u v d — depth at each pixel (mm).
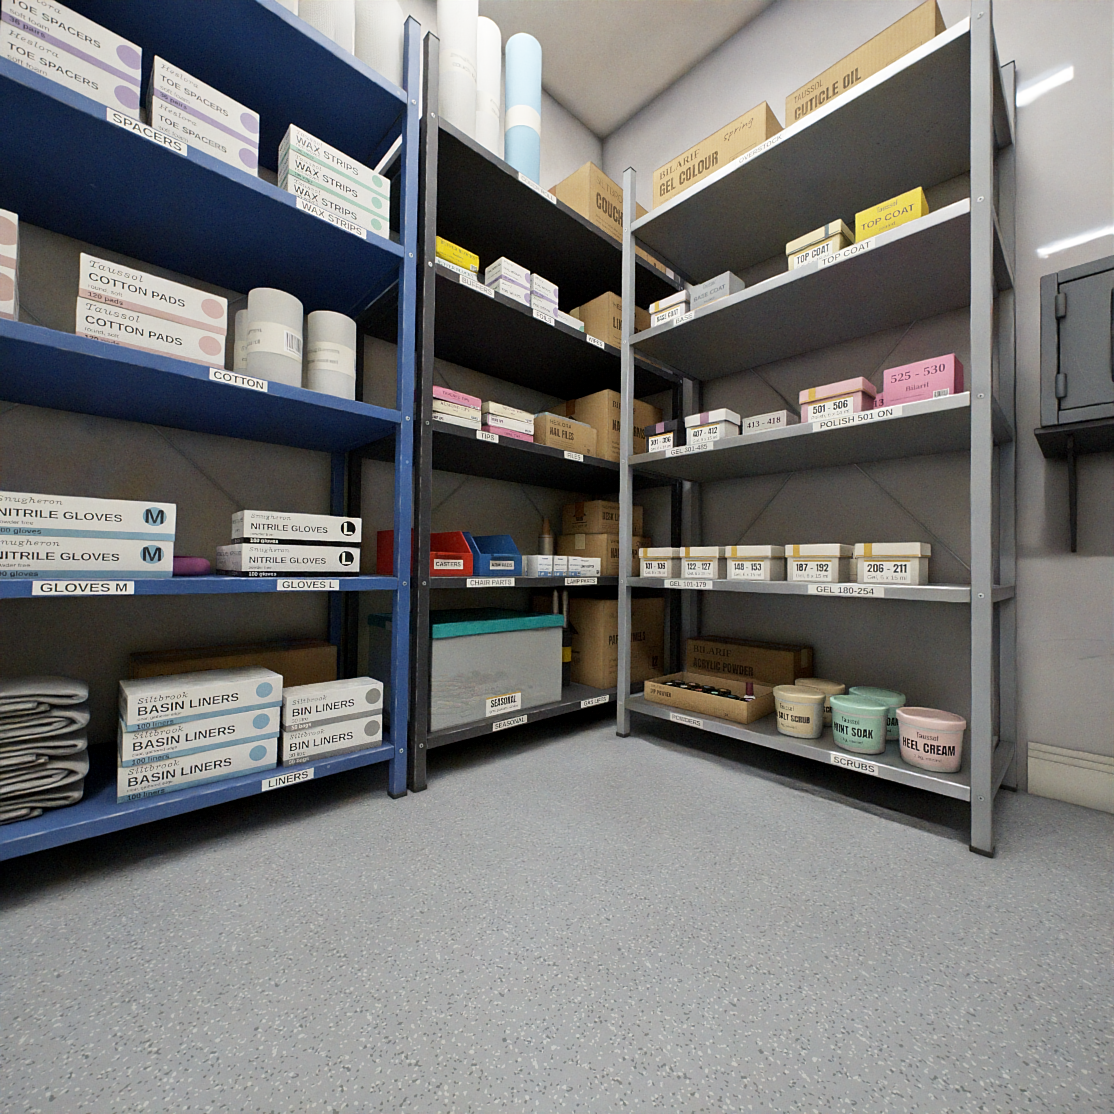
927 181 1375
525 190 1429
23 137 842
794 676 1483
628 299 1598
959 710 1331
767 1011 606
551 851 940
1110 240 1153
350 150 1300
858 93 1131
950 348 1362
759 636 1726
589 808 1110
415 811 1085
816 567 1202
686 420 1468
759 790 1212
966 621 1324
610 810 1102
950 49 1027
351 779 1241
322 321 1097
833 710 1187
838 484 1556
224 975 647
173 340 888
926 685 1384
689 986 641
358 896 805
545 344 1599
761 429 1439
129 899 790
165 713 889
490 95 1468
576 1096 505
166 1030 570
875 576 1111
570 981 646
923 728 1044
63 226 1066
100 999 609
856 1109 497
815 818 1079
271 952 687
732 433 1418
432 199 1210
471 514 1819
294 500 1417
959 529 1339
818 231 1211
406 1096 503
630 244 1603
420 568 1185
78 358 810
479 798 1150
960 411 1013
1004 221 1260
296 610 1419
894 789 1228
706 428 1425
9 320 738
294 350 1042
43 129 826
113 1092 503
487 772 1295
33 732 797
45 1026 573
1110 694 1137
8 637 1043
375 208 1134
